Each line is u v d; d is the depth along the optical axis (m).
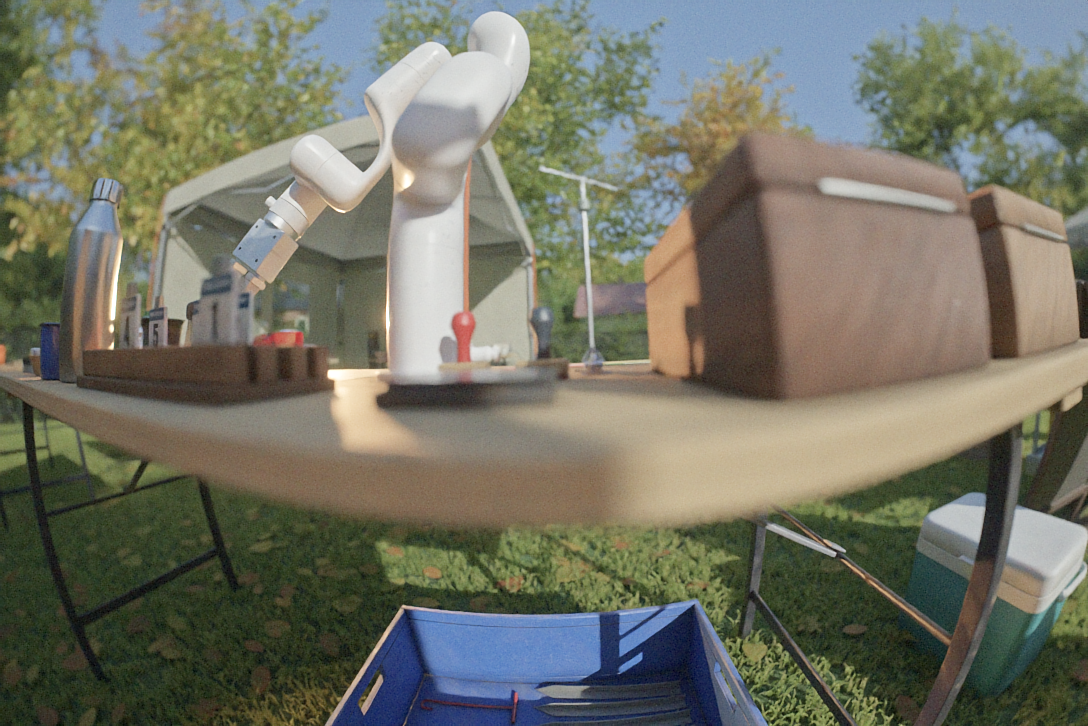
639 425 0.125
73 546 0.388
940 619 0.360
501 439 0.113
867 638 0.487
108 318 0.226
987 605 0.123
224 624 0.510
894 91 12.340
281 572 0.841
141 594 0.341
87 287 0.191
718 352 0.189
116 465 1.165
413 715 0.406
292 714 0.334
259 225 0.459
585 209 4.192
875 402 0.110
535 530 1.324
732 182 0.153
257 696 0.342
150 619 0.370
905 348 0.126
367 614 0.731
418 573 1.018
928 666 0.309
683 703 0.440
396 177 0.375
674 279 0.271
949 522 0.446
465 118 0.339
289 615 0.658
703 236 0.209
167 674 0.253
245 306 0.247
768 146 0.133
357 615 0.742
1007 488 0.139
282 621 0.605
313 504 0.099
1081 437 0.326
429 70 0.470
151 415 0.106
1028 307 0.124
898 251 0.129
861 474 0.095
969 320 0.125
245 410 0.149
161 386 0.149
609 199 19.313
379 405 0.173
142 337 0.290
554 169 10.082
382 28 10.675
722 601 0.812
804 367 0.127
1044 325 0.122
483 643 0.539
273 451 0.100
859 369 0.126
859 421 0.097
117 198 0.228
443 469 0.099
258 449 0.101
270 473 0.100
